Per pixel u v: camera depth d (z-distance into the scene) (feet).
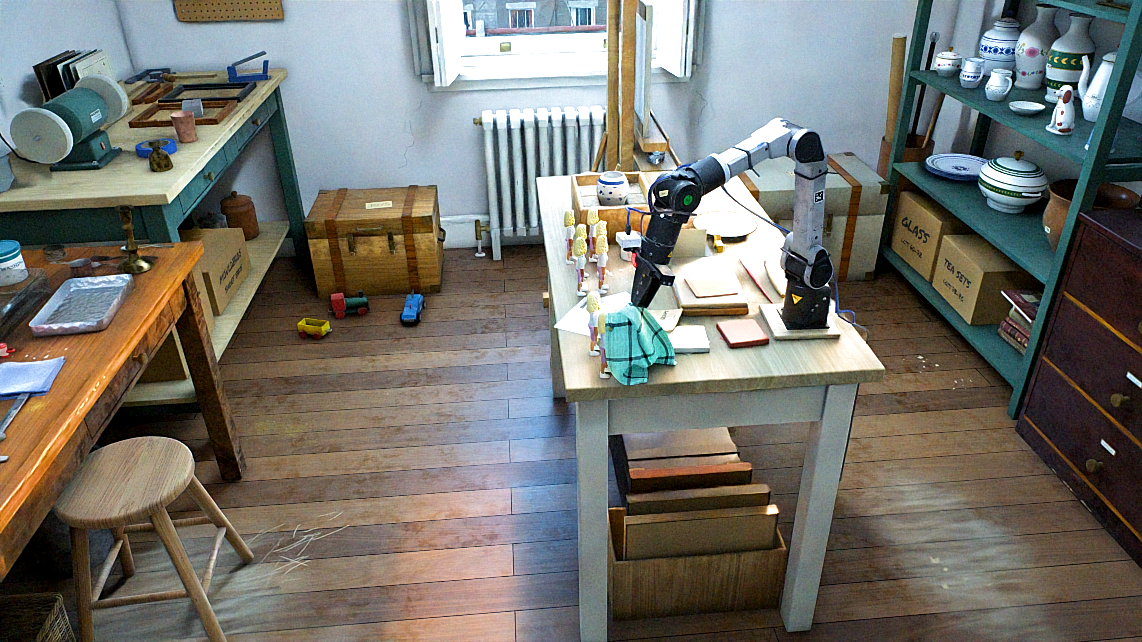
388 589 6.919
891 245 11.689
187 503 7.889
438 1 10.323
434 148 12.156
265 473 8.255
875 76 12.202
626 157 8.741
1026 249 8.719
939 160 10.896
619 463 7.730
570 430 8.782
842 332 5.518
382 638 6.486
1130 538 7.071
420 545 7.355
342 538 7.447
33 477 4.537
